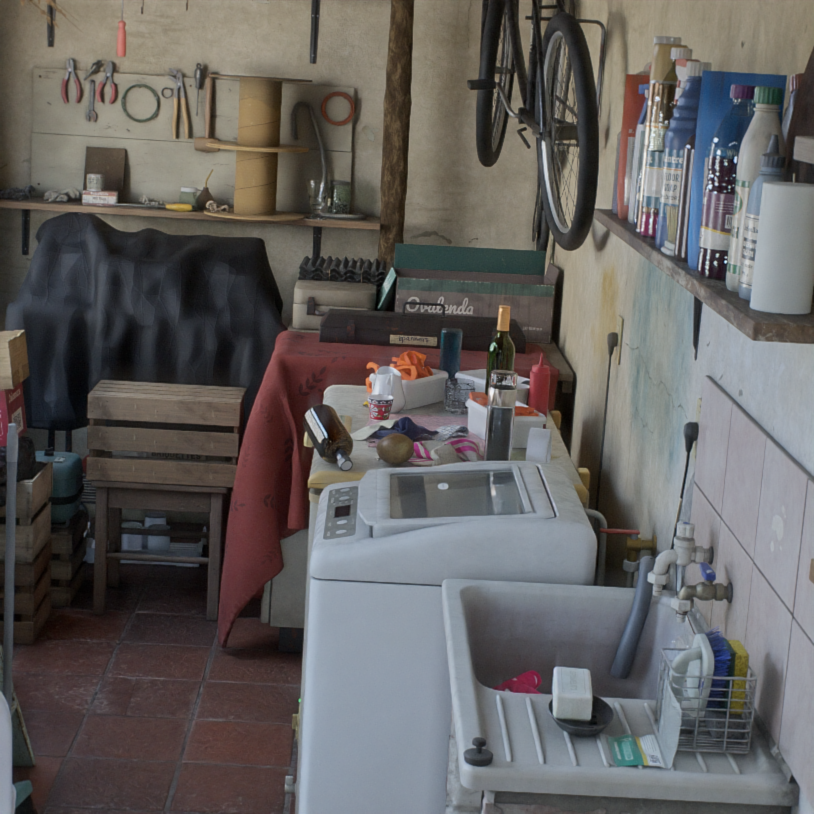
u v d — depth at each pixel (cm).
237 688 498.9
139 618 554.3
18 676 498.0
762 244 202.2
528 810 240.4
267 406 509.1
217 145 606.3
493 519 331.2
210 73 630.3
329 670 333.4
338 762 337.4
